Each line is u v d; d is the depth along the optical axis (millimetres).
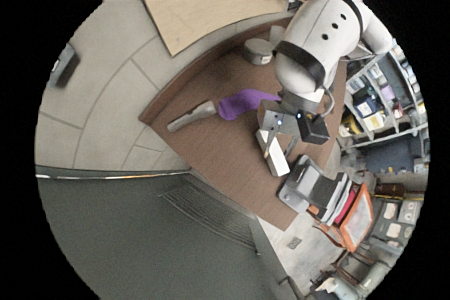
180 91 369
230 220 652
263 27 400
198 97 364
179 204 496
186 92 368
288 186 298
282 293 161
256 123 350
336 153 1243
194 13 150
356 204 436
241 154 336
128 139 303
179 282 131
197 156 335
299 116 150
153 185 496
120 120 234
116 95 177
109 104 171
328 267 921
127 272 72
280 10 311
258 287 190
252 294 156
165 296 73
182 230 340
